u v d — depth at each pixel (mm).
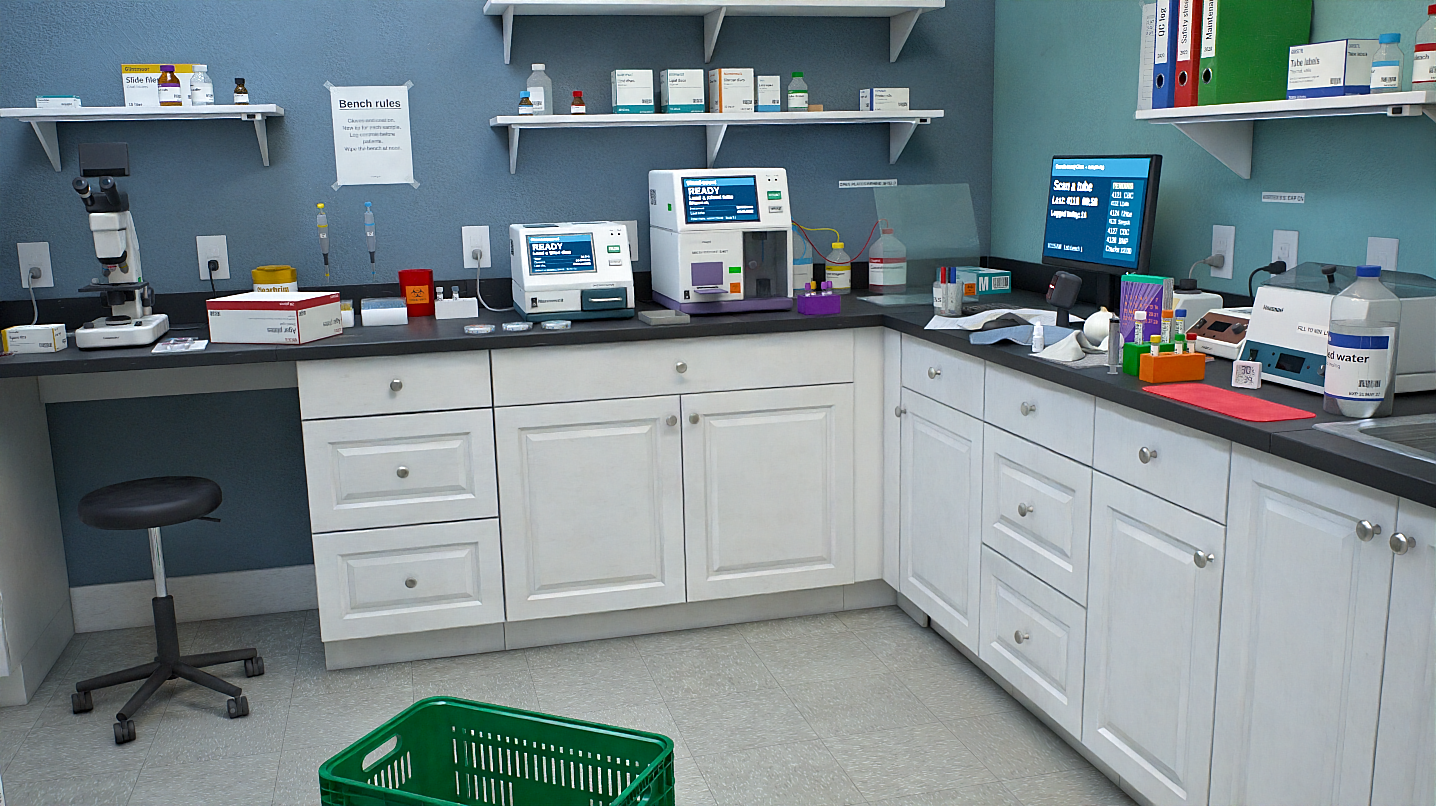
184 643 3576
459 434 3242
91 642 3597
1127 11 3324
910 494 3416
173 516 2959
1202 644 2173
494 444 3315
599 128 3794
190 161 3525
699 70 3653
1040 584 2728
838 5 3634
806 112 3670
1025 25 3857
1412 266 2448
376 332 3302
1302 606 1919
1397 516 1723
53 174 3443
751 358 3398
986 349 2841
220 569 3756
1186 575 2206
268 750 2908
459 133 3694
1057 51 3685
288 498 3768
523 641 3487
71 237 3484
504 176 3750
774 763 2795
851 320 3422
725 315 3488
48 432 3557
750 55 3868
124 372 3539
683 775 2750
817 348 3441
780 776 2735
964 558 3106
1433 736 1682
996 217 4136
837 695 3139
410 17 3600
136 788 2740
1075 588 2583
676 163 3873
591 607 3417
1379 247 2521
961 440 3086
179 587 3722
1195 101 2694
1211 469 2114
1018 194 3979
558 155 3779
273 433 3721
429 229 3724
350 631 3262
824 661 3352
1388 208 2497
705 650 3445
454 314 3562
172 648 3139
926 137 4062
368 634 3276
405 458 3215
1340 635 1847
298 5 3519
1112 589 2459
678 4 3519
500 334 3209
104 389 3534
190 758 2875
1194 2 2651
